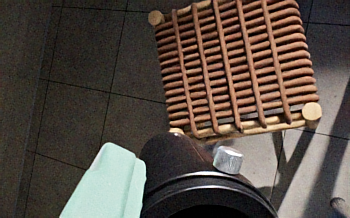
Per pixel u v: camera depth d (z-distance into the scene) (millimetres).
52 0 1256
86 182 53
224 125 567
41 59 1263
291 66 512
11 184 1245
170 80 602
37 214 1237
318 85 850
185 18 595
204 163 74
